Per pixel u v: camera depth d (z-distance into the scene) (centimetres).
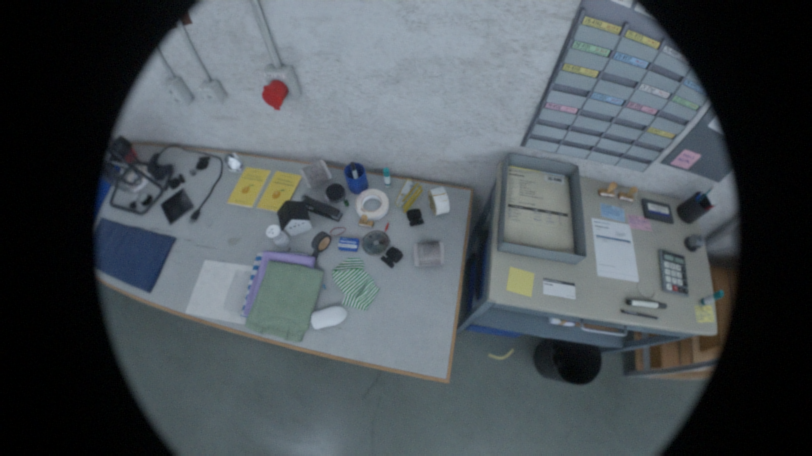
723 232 103.5
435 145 103.6
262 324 90.9
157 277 98.2
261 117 105.8
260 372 152.7
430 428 143.0
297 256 99.6
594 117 78.7
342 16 67.3
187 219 109.8
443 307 96.4
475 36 66.6
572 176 97.8
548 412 146.2
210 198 114.3
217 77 90.1
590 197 96.7
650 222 92.9
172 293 96.1
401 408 147.1
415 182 118.9
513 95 79.4
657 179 94.0
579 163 96.9
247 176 118.4
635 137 79.6
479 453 137.8
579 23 56.6
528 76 73.2
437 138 100.4
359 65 79.9
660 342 99.9
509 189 96.2
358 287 98.5
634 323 77.8
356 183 109.1
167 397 142.8
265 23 69.4
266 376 152.0
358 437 140.4
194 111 107.4
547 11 57.5
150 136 127.6
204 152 125.7
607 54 61.1
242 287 97.9
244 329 91.7
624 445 136.7
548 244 87.4
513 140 94.4
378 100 90.3
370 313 95.1
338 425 142.6
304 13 67.5
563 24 59.1
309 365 155.5
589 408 146.6
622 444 137.1
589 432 141.0
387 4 63.1
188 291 96.7
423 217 111.6
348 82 85.8
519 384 152.8
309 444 137.9
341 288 97.7
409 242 106.8
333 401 147.8
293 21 69.8
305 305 93.0
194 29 72.5
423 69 77.7
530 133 88.3
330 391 149.9
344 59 78.7
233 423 140.1
